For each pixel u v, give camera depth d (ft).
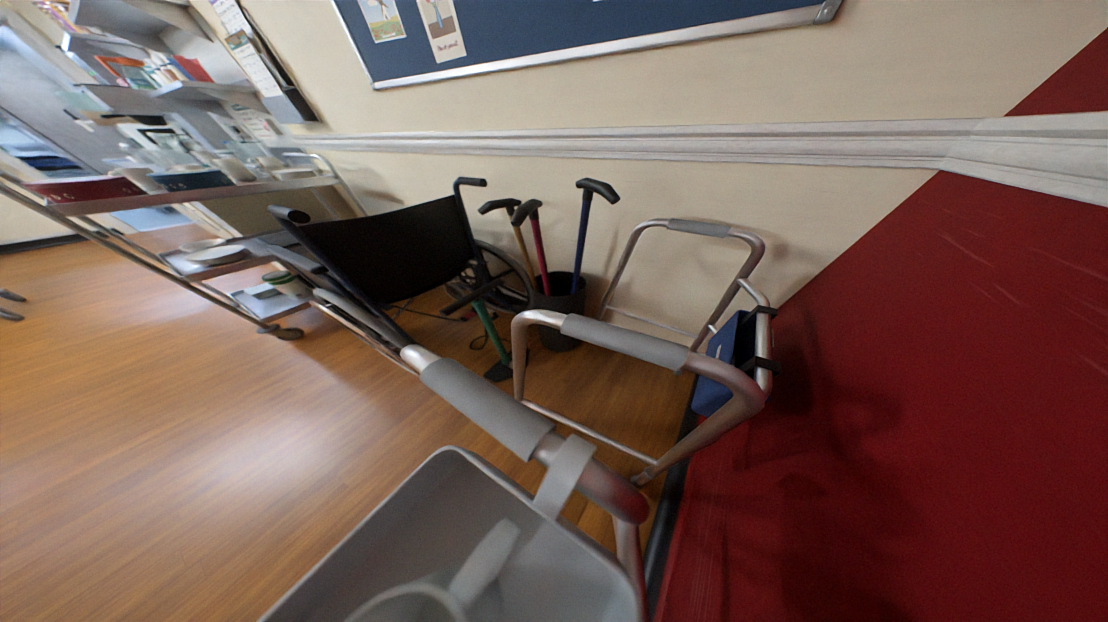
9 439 2.857
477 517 0.682
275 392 3.340
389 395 3.279
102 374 3.634
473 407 0.595
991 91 1.094
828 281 1.759
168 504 2.330
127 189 2.574
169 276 2.889
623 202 2.300
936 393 0.815
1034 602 0.487
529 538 0.645
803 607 0.855
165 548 2.080
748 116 1.508
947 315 0.908
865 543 0.786
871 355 1.119
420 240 2.548
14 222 7.507
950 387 0.789
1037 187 0.823
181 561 2.014
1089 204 0.707
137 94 4.274
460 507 0.701
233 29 3.024
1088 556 0.462
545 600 0.559
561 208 2.694
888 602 0.672
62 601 1.847
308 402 3.208
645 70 1.577
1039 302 0.699
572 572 0.595
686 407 3.077
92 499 2.370
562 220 2.811
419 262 2.696
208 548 2.076
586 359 3.758
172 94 3.976
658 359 0.747
